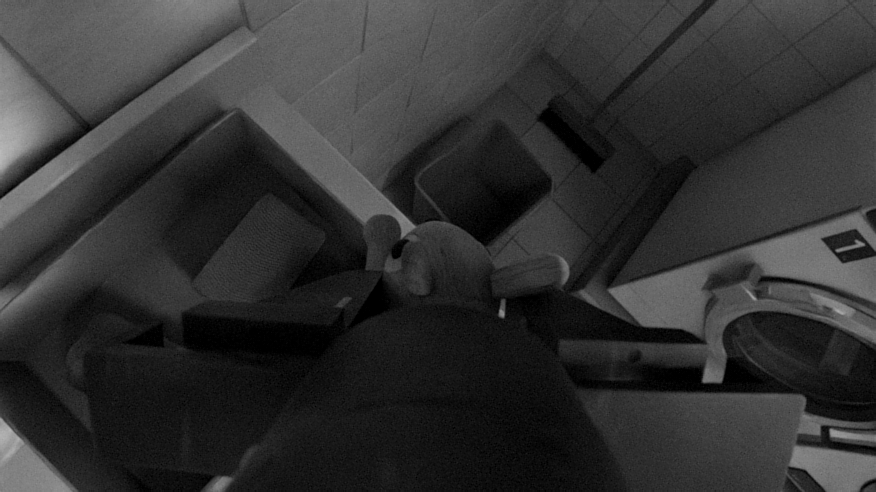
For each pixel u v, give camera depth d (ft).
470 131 4.806
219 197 1.174
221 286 0.953
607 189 5.033
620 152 5.201
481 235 4.539
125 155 1.036
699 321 3.533
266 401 0.285
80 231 1.081
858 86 2.963
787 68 3.562
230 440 0.291
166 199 1.037
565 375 0.247
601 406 0.281
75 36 0.822
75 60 0.862
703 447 0.286
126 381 0.286
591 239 4.832
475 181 4.666
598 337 0.318
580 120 4.728
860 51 3.091
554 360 0.256
